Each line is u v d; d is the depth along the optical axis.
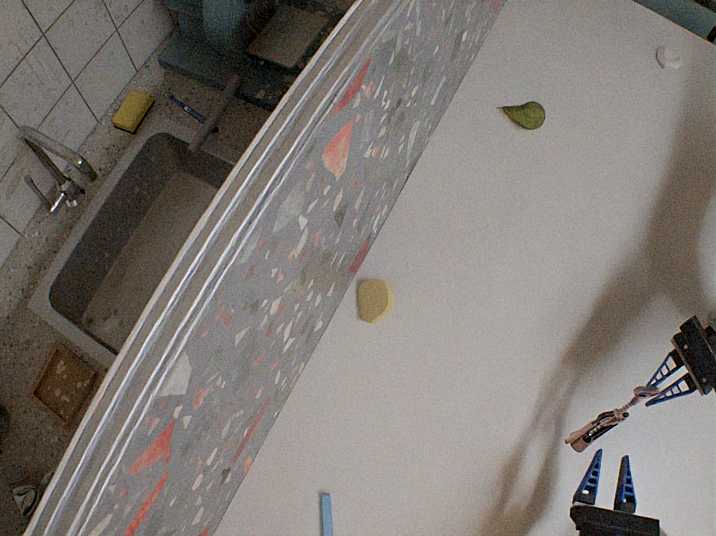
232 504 0.952
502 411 1.000
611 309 1.059
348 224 0.885
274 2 1.072
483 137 1.194
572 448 0.972
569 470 0.959
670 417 0.982
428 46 0.850
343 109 0.637
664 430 0.974
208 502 0.819
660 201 1.139
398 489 0.958
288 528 0.937
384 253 1.107
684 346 0.773
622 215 1.128
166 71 1.235
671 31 1.319
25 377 0.995
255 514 0.946
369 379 1.026
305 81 0.504
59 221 1.110
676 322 1.046
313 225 0.726
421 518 0.940
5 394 0.983
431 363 1.033
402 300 1.074
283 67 1.149
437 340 1.047
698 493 0.927
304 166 0.607
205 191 1.307
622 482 0.774
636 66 1.270
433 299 1.074
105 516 0.491
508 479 0.958
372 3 0.538
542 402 1.003
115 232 1.205
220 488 0.851
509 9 1.329
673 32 1.318
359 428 0.996
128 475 0.509
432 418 0.999
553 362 1.028
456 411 1.002
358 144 0.749
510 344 1.041
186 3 1.079
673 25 1.328
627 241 1.107
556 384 1.013
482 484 0.957
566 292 1.073
